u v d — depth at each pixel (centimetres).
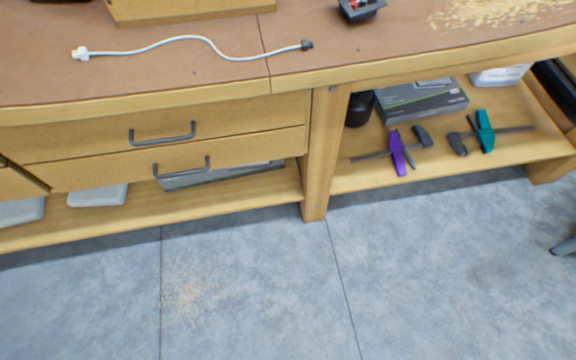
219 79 61.6
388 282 128.5
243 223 140.2
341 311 123.8
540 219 140.2
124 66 63.2
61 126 66.6
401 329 121.0
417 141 129.7
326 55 64.3
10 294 129.1
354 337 119.9
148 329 122.0
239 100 68.5
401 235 137.2
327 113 80.0
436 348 118.4
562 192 145.7
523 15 67.9
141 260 133.6
